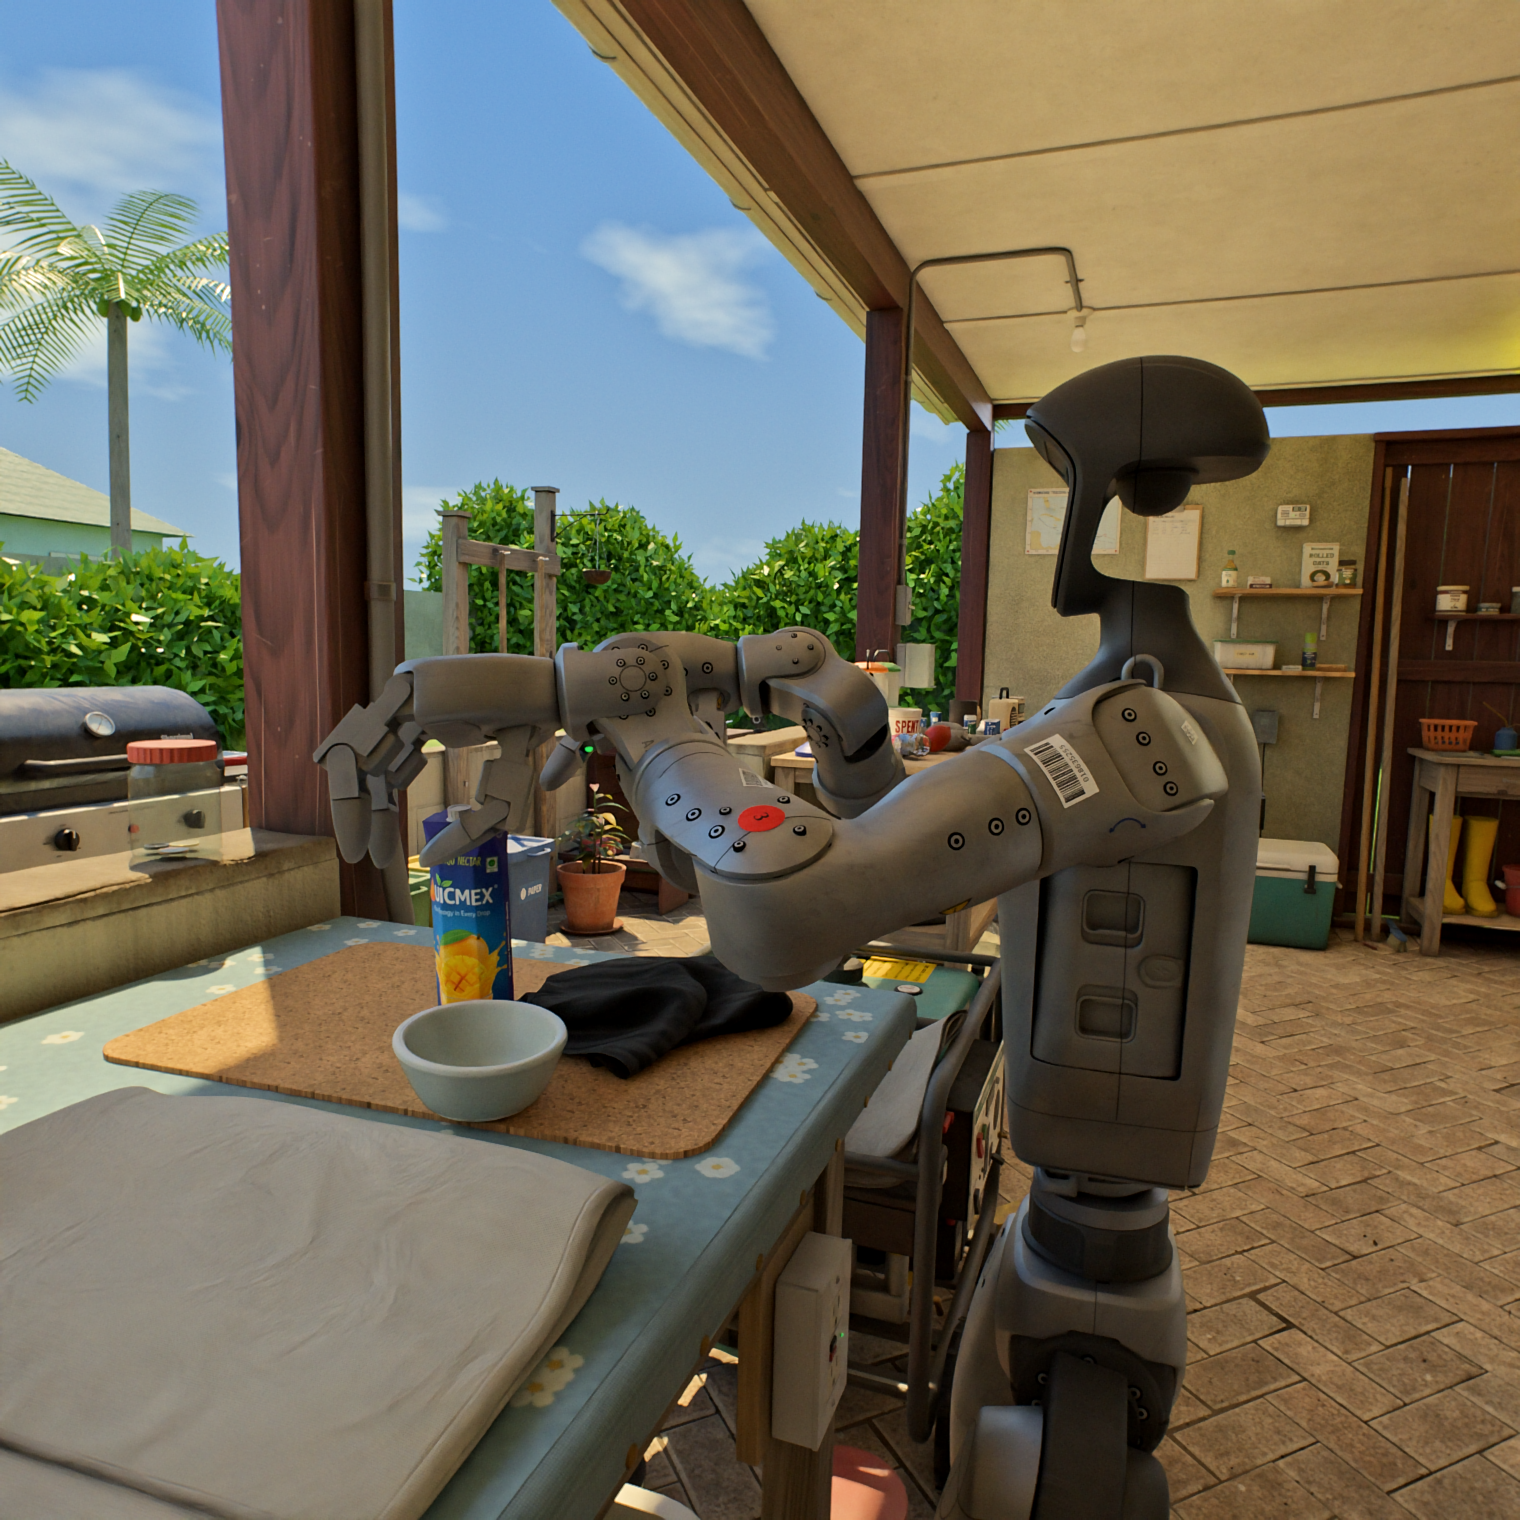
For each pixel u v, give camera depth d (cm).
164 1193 48.5
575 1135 58.8
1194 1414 159.8
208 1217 46.9
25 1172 49.7
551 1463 35.6
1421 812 445.1
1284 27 198.8
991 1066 178.2
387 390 106.8
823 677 72.6
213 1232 45.9
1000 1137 190.4
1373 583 450.2
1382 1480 148.1
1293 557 452.3
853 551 1450.8
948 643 1395.5
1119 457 57.9
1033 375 446.8
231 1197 47.8
